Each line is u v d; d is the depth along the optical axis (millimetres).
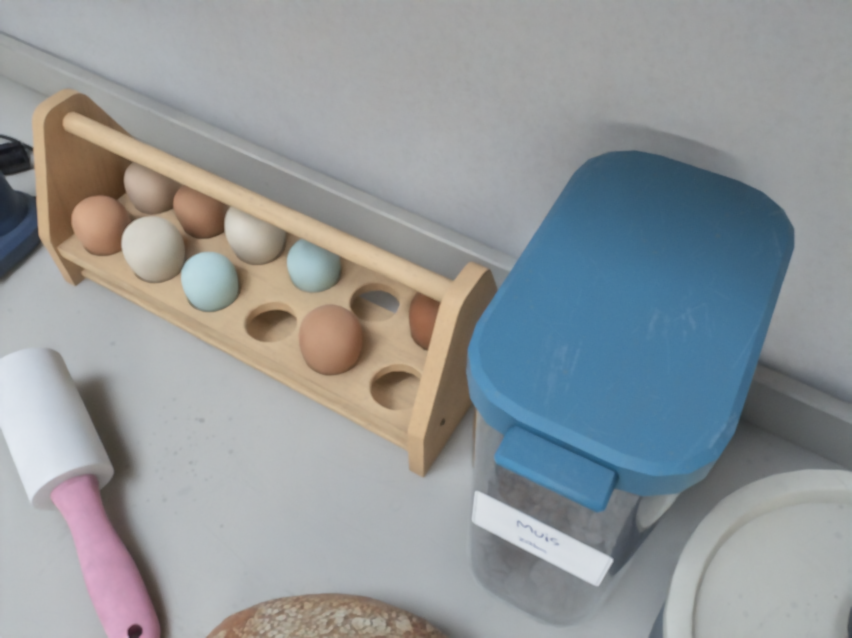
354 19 509
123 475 515
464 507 503
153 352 582
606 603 463
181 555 480
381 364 521
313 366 508
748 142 414
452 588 468
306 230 476
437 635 396
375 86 542
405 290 564
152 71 685
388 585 469
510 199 547
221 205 588
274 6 542
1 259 616
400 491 510
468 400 541
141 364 575
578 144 479
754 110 400
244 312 549
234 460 523
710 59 393
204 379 566
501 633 451
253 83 617
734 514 375
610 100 444
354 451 529
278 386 563
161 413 547
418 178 586
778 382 509
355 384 510
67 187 575
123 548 460
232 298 554
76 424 484
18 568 474
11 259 626
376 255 460
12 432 476
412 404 542
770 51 374
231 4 565
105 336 592
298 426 541
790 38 365
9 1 736
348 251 466
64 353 581
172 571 474
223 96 652
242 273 574
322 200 646
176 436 535
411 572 474
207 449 529
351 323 499
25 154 726
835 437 508
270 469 519
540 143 495
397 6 481
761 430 542
